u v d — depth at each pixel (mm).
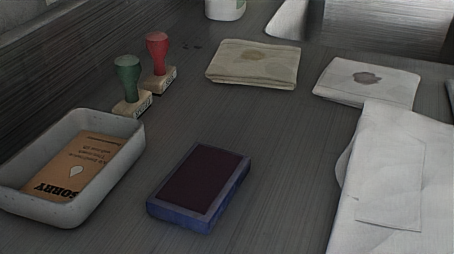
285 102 489
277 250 325
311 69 552
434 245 308
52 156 398
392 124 397
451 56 943
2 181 352
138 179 384
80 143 410
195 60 566
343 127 453
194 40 614
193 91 504
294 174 393
